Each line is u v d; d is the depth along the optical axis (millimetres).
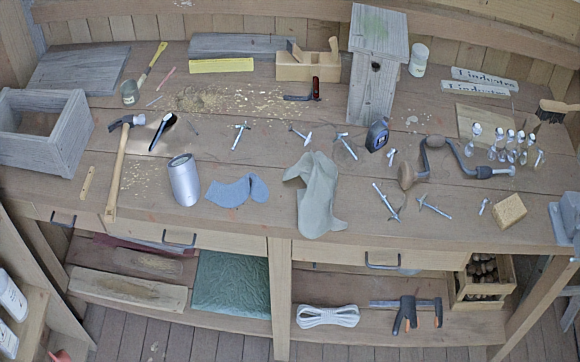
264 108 1280
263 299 1652
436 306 1621
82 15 1358
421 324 1604
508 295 1664
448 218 1075
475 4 1260
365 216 1074
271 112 1271
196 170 1091
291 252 1202
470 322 1601
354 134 1231
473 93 1353
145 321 1793
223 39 1417
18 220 1246
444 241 1042
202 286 1665
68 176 1097
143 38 1480
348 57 1434
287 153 1183
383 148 1205
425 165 1138
